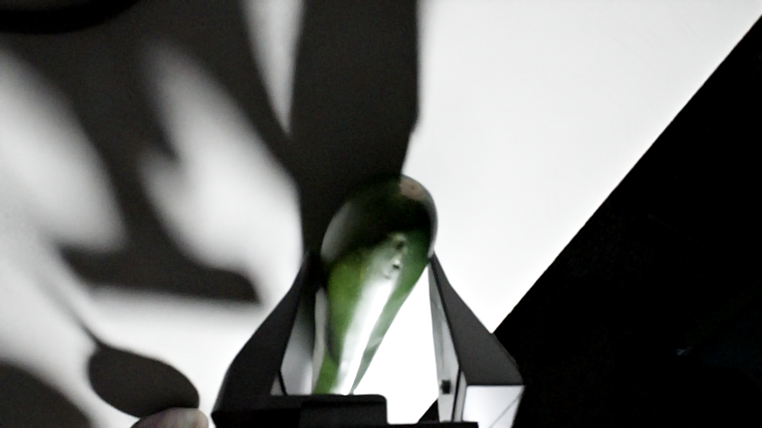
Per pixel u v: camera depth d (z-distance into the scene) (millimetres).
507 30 171
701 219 1432
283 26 155
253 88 168
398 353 303
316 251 228
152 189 188
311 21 156
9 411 267
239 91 167
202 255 216
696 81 202
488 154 208
